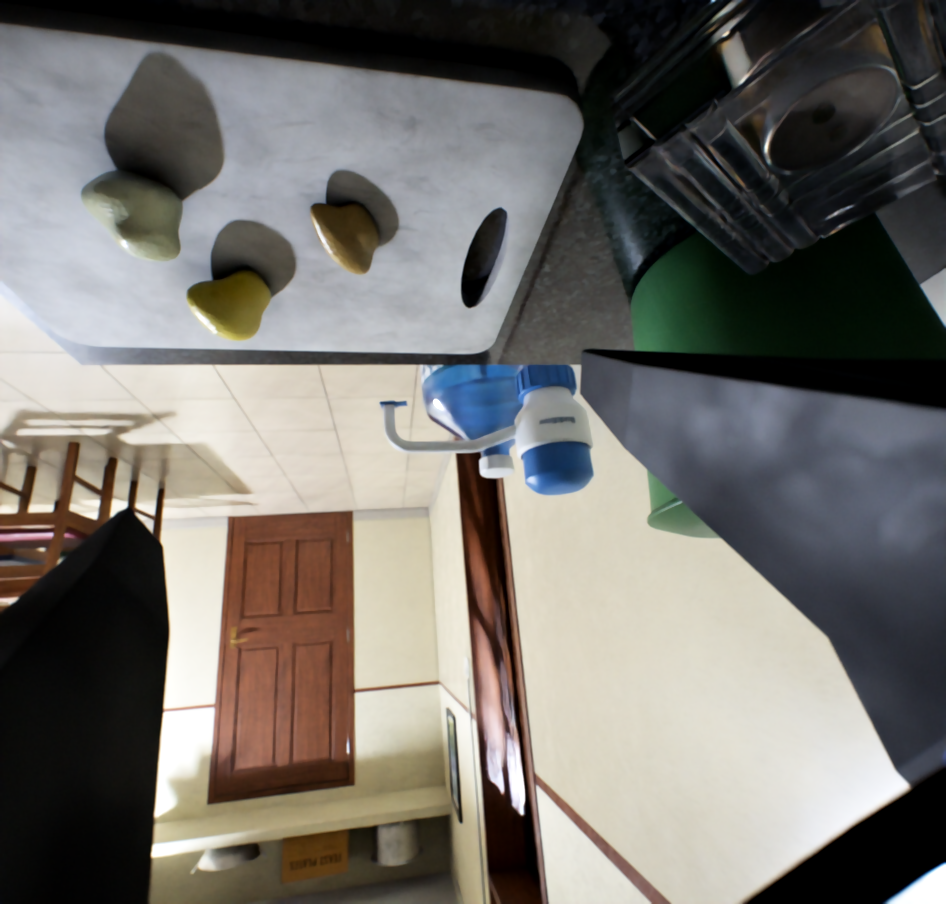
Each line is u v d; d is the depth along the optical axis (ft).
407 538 14.894
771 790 1.738
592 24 0.611
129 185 0.656
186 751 12.408
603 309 1.181
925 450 0.167
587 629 3.318
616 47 0.638
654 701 2.497
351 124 0.667
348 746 12.890
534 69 0.655
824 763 1.521
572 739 3.655
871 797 1.374
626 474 2.718
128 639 0.216
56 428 8.082
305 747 12.794
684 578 2.213
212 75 0.596
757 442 0.223
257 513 14.366
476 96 0.645
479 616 8.202
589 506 3.226
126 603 0.221
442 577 12.164
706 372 0.233
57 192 0.728
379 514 14.972
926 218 0.979
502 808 7.355
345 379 7.320
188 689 12.847
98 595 0.205
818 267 0.813
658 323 0.980
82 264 0.865
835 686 1.476
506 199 0.806
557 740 3.990
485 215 0.834
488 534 8.673
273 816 11.659
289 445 9.597
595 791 3.264
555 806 4.088
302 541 14.472
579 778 3.539
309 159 0.711
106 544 0.221
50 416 7.674
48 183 0.713
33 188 0.719
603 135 0.753
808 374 0.205
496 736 7.656
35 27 0.538
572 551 3.547
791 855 1.659
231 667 13.139
